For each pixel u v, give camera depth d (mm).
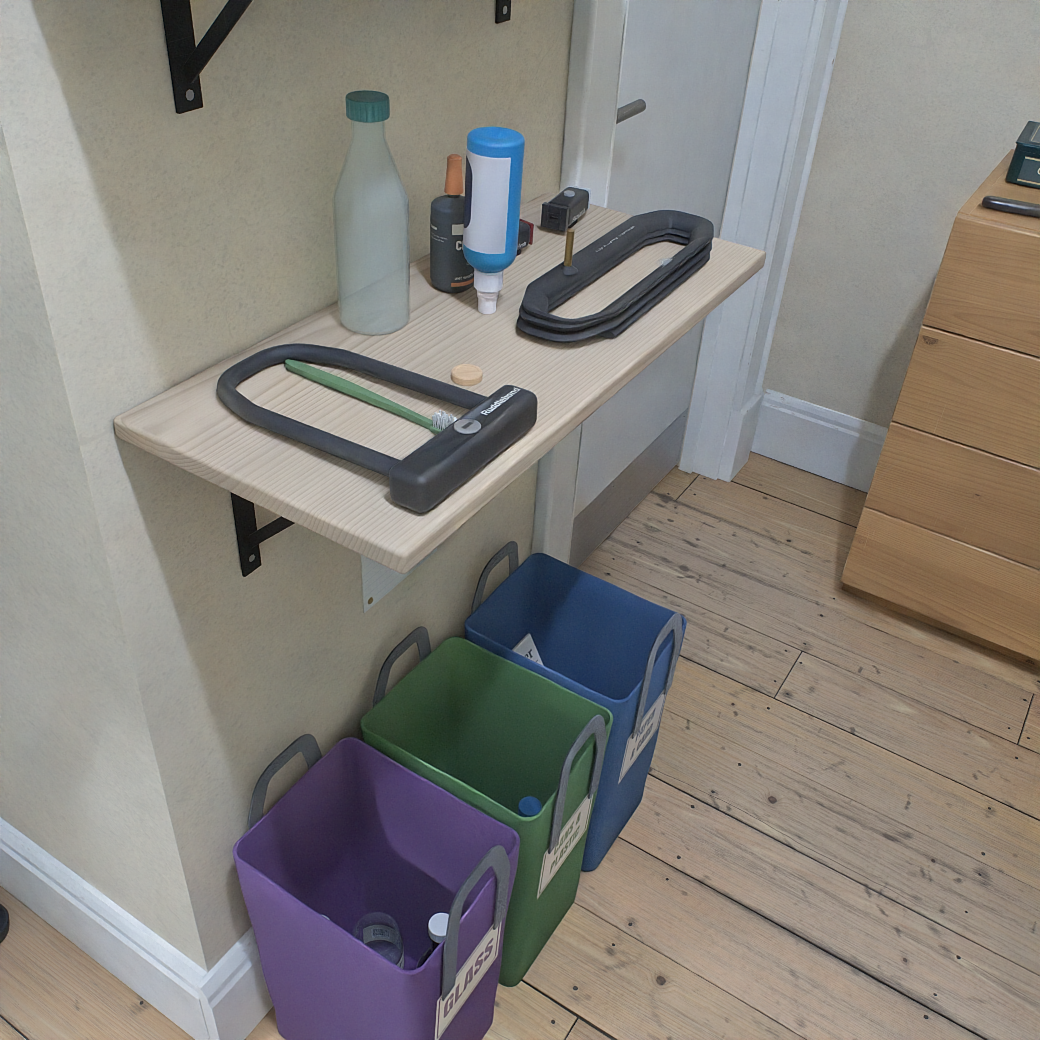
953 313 1686
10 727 1203
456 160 946
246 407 794
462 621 1512
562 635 1627
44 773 1218
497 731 1464
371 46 905
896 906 1567
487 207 899
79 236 723
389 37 920
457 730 1512
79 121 690
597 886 1568
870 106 2042
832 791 1735
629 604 1515
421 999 1072
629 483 2222
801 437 2469
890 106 2023
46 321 729
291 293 933
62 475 829
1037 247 1569
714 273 1084
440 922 1245
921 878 1608
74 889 1341
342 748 1263
